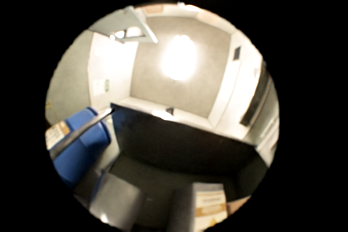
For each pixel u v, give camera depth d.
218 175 0.627
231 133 1.002
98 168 0.473
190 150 0.484
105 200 0.109
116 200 0.127
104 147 0.514
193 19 0.756
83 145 0.300
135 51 1.612
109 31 0.488
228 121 1.171
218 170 0.574
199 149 0.463
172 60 1.644
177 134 0.440
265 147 0.138
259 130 0.423
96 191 0.126
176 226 0.102
